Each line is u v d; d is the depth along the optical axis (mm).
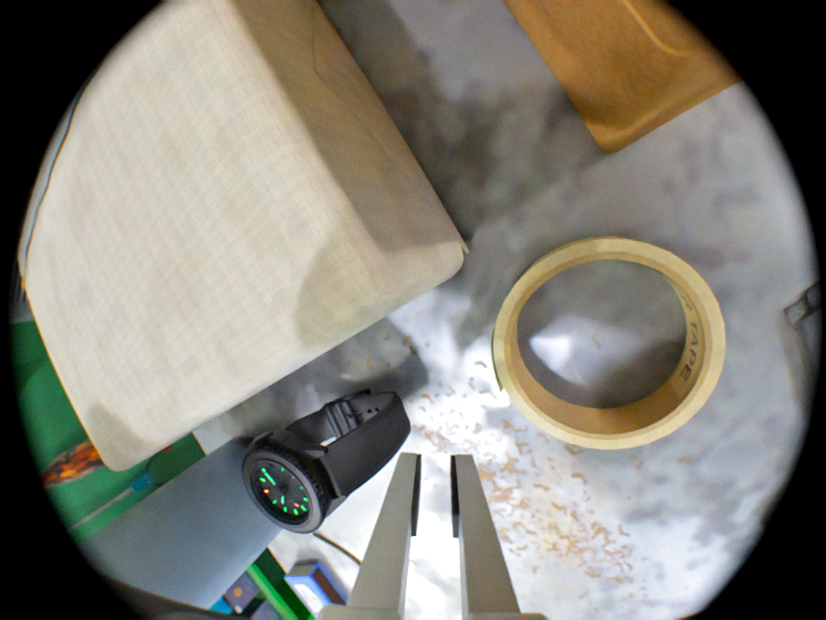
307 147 90
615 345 159
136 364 137
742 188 124
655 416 142
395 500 108
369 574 80
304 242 91
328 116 106
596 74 88
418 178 153
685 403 132
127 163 109
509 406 187
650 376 156
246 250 98
